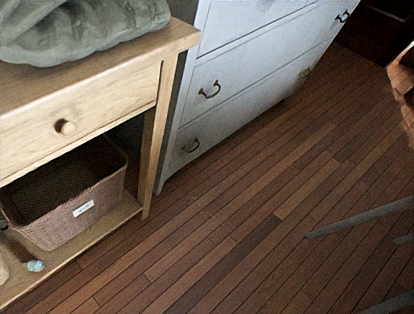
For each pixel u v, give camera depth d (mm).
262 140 1351
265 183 1191
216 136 1107
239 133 1382
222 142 1344
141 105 514
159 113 571
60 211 681
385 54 1684
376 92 1583
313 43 1060
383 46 1679
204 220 1082
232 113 1033
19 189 990
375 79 1662
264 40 770
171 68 486
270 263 976
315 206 1120
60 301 903
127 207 957
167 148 870
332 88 1609
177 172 1231
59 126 413
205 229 1059
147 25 383
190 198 1146
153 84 491
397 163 1256
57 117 397
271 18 705
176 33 419
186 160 1078
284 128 1402
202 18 529
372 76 1682
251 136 1368
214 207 1118
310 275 950
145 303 898
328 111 1482
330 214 1096
